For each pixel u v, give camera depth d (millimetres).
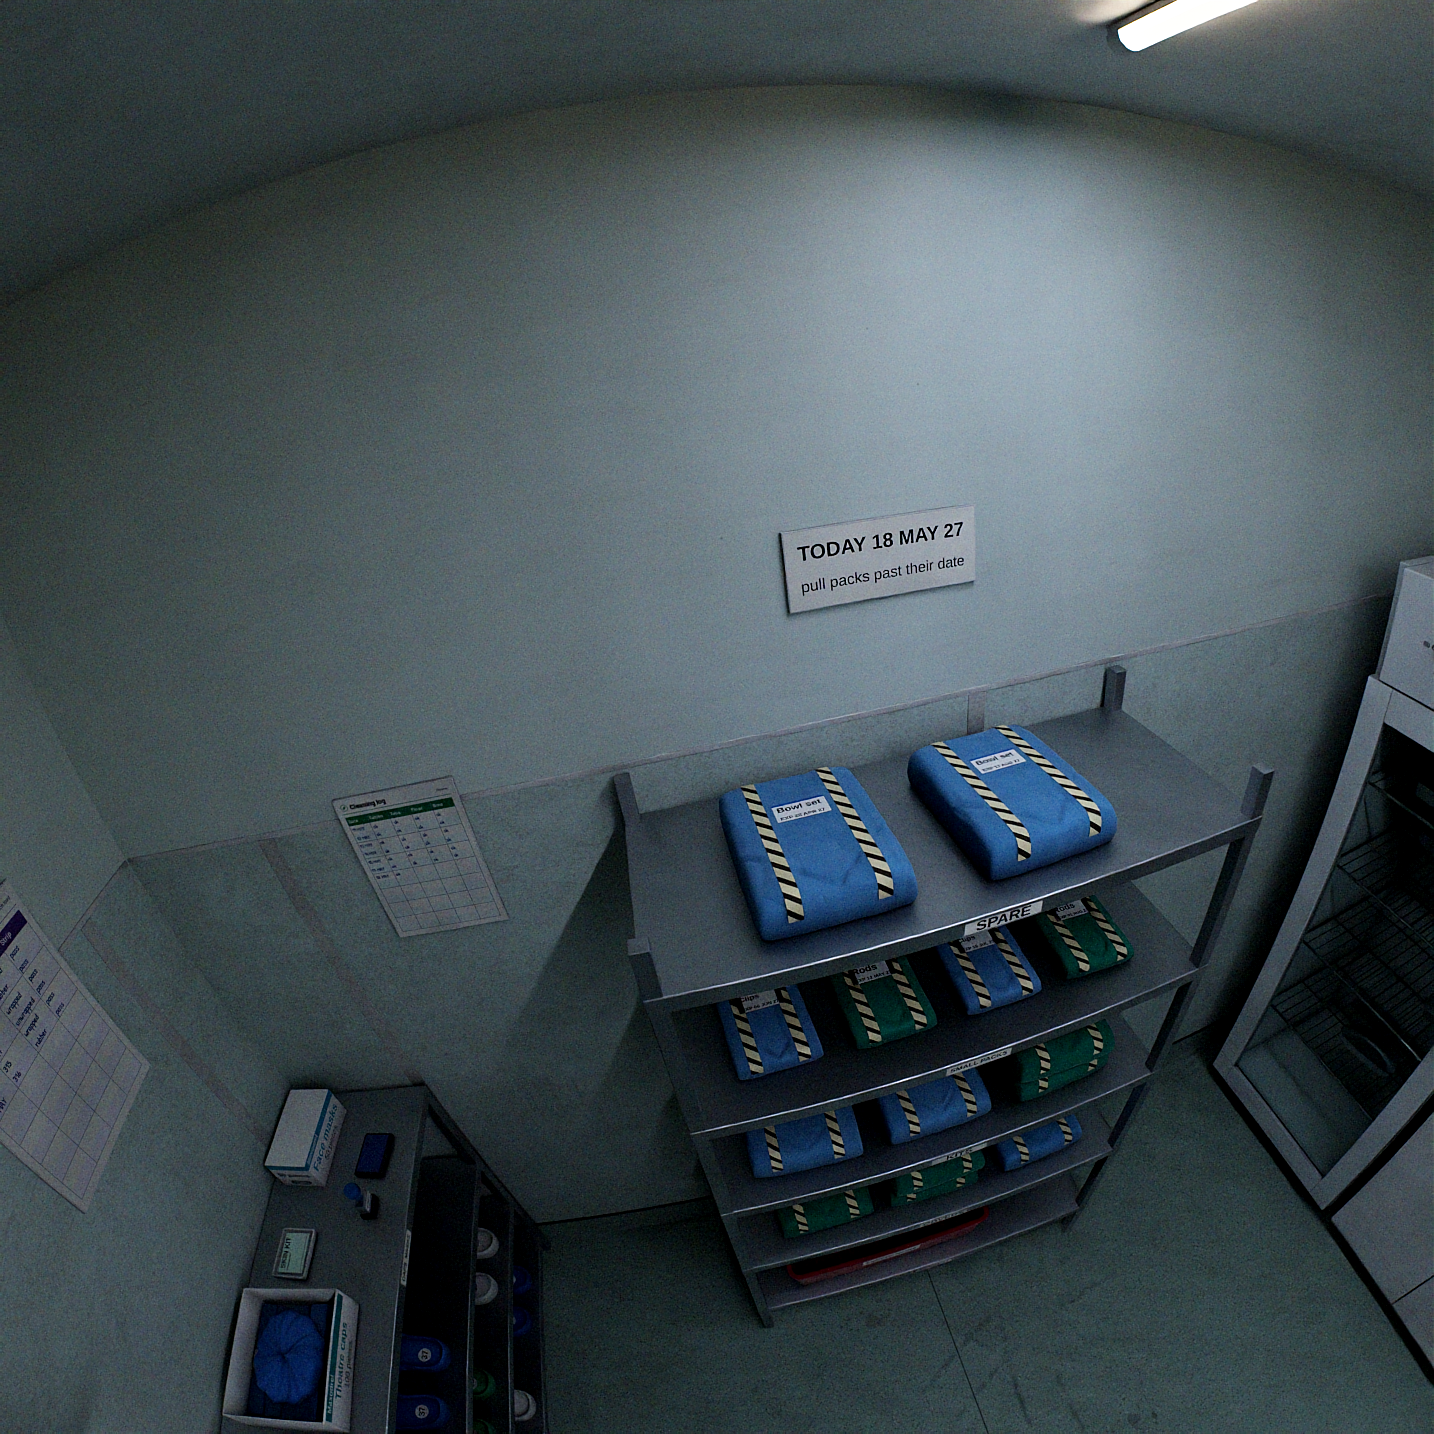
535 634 955
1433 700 965
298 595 868
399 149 647
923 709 1114
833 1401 1248
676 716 1047
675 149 705
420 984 1206
